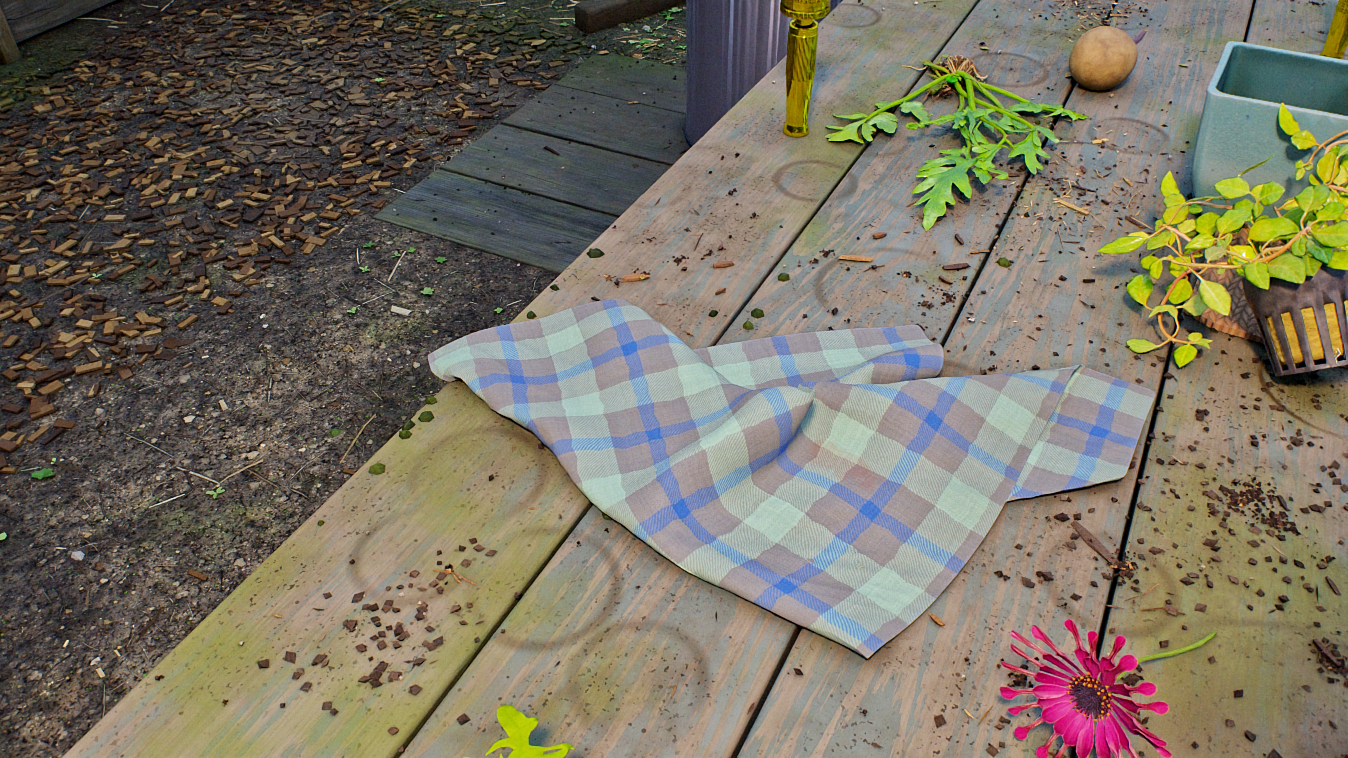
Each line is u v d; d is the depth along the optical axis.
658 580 0.456
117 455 1.631
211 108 2.544
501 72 2.692
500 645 0.431
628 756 0.393
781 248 0.655
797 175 0.723
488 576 0.459
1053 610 0.443
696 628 0.437
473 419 0.536
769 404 0.488
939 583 0.452
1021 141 0.759
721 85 2.201
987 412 0.518
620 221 0.679
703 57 2.201
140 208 2.201
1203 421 0.532
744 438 0.480
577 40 2.845
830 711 0.407
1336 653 0.425
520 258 2.043
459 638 0.434
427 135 2.444
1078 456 0.508
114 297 1.960
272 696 0.414
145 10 3.013
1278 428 0.528
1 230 2.119
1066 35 0.902
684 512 0.472
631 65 2.719
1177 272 0.577
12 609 1.405
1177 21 0.926
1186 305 0.570
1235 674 0.419
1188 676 0.419
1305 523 0.480
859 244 0.657
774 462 0.498
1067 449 0.512
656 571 0.460
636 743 0.397
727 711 0.408
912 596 0.447
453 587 0.454
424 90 2.616
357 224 2.145
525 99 2.582
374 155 2.371
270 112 2.536
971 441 0.506
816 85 0.831
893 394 0.510
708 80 2.220
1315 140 0.588
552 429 0.508
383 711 0.408
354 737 0.400
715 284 0.625
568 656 0.427
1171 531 0.476
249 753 0.395
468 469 0.509
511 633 0.436
